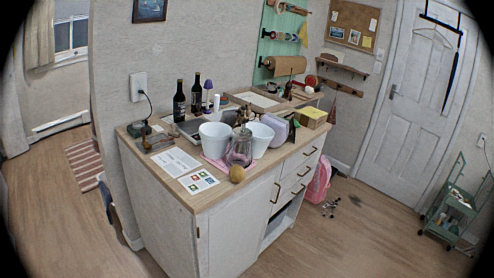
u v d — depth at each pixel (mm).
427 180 1747
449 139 1502
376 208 1916
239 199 773
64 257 1019
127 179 988
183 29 956
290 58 1548
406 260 1363
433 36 1342
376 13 1613
